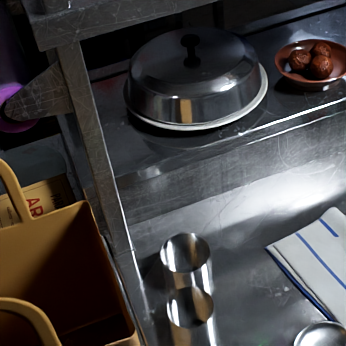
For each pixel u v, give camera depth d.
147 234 0.952
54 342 0.493
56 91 0.704
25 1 0.657
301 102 0.968
